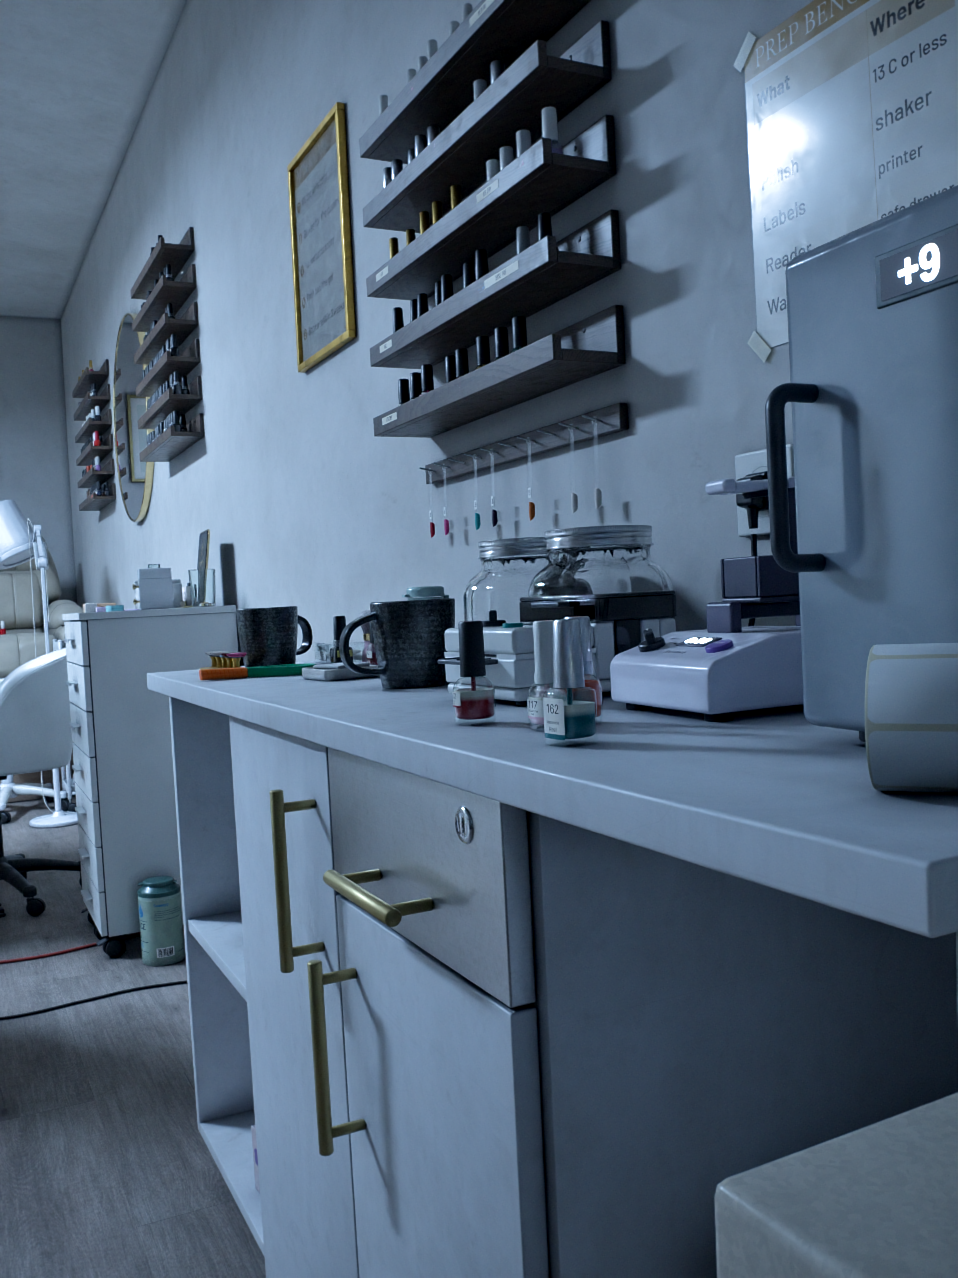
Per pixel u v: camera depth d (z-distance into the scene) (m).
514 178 1.285
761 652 0.720
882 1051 0.757
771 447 0.561
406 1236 0.817
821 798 0.449
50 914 3.233
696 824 0.445
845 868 0.371
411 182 1.553
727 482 0.770
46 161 4.231
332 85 2.099
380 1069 0.844
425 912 0.742
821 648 0.580
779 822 0.408
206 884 1.663
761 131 1.045
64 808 4.940
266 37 2.467
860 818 0.407
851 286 0.543
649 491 1.252
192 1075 2.062
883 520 0.534
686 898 0.678
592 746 0.633
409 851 0.761
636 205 1.238
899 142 0.897
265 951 1.143
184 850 1.648
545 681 0.711
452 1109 0.721
